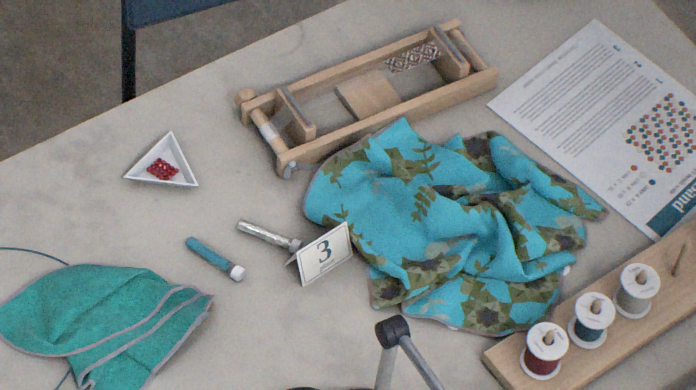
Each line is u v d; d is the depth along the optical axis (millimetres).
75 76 2912
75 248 1828
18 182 1876
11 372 1744
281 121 1913
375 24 2007
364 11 2018
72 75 2913
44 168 1886
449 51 1920
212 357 1755
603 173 1886
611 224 1850
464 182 1852
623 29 2010
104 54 2939
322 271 1807
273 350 1760
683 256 1752
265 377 1742
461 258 1784
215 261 1808
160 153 1894
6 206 1858
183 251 1826
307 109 1863
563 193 1850
